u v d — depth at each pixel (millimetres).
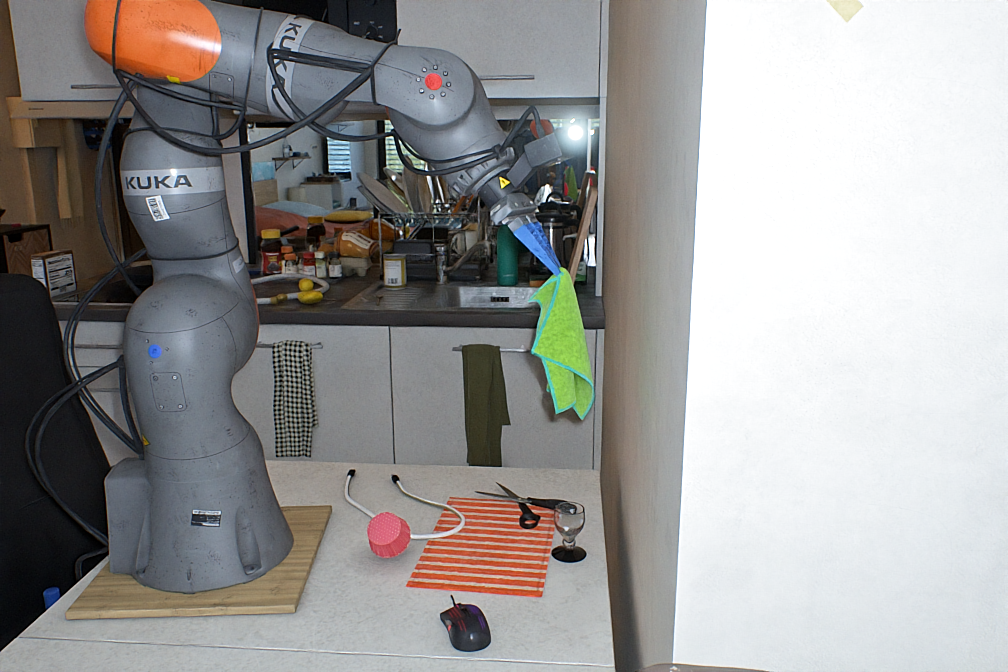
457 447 2401
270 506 1241
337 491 1518
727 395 671
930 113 607
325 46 1022
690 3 689
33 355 1600
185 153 1078
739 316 655
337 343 2356
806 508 689
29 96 2502
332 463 1649
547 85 2368
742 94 615
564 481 1559
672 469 758
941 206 622
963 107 604
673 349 765
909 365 653
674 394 753
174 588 1152
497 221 1029
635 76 1291
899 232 629
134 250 5166
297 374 2318
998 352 644
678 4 768
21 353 1578
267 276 2764
